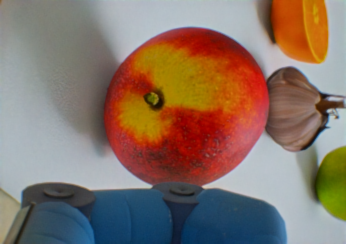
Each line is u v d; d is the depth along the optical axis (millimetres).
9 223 255
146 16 360
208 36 292
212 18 442
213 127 281
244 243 127
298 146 506
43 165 273
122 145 291
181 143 280
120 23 335
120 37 335
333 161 617
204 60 282
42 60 277
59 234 110
